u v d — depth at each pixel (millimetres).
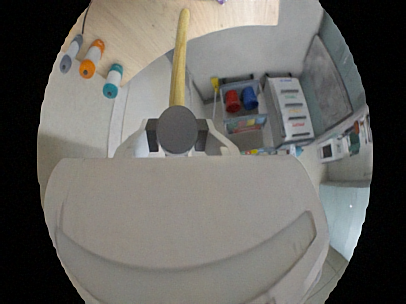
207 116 1854
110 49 189
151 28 197
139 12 136
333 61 295
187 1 149
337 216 540
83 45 95
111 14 90
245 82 1267
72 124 161
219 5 163
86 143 226
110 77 239
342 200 494
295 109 1014
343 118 390
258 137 1561
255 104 1455
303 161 1275
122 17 122
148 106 581
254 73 1289
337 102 431
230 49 971
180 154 72
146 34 208
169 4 146
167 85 793
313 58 600
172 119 72
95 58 143
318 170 1146
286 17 438
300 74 1069
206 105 1883
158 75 674
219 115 1790
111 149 331
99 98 271
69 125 148
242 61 1120
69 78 106
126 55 244
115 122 352
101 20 81
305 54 720
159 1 130
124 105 407
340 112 415
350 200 328
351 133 377
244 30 732
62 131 119
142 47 245
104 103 299
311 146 1234
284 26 542
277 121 1130
